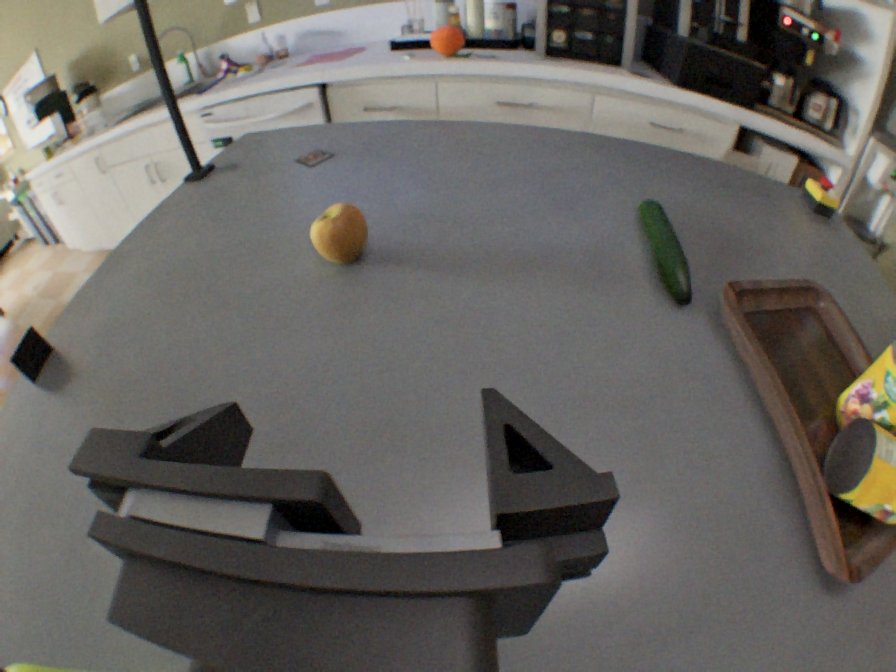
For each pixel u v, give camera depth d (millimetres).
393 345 373
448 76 995
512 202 529
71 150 1289
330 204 554
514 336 373
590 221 496
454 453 300
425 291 419
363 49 1224
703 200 544
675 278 380
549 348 362
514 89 973
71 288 1901
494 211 515
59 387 351
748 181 610
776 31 608
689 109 878
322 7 1258
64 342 406
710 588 206
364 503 276
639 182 573
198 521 62
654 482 270
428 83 1006
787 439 254
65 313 451
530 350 362
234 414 123
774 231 494
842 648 124
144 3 375
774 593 187
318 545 65
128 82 1527
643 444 292
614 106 936
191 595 50
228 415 119
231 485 67
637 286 412
